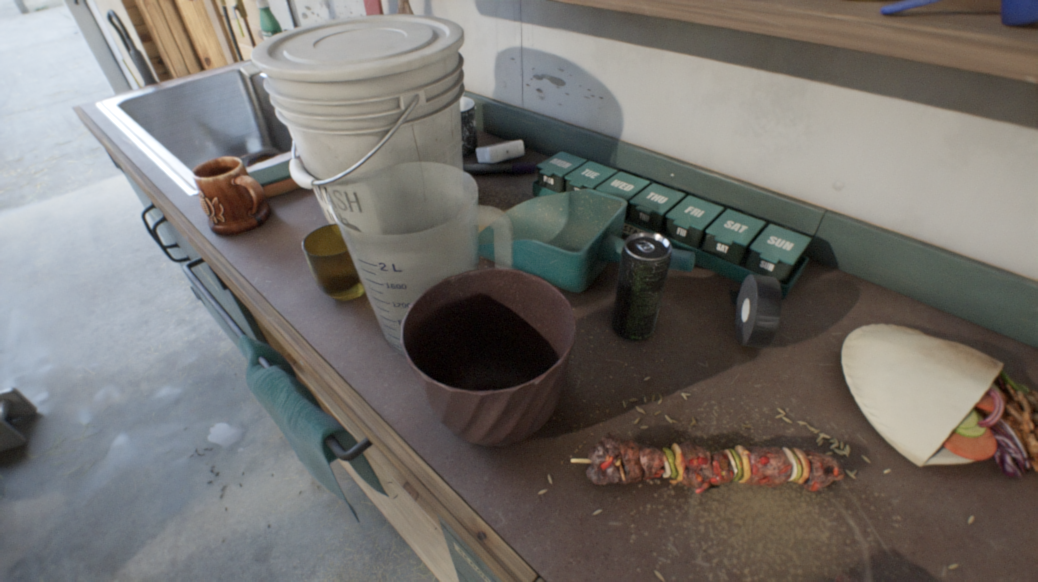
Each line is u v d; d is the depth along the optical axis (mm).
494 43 937
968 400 450
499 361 553
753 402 519
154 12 2532
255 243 778
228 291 1013
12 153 3335
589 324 616
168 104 1416
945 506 427
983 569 387
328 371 572
